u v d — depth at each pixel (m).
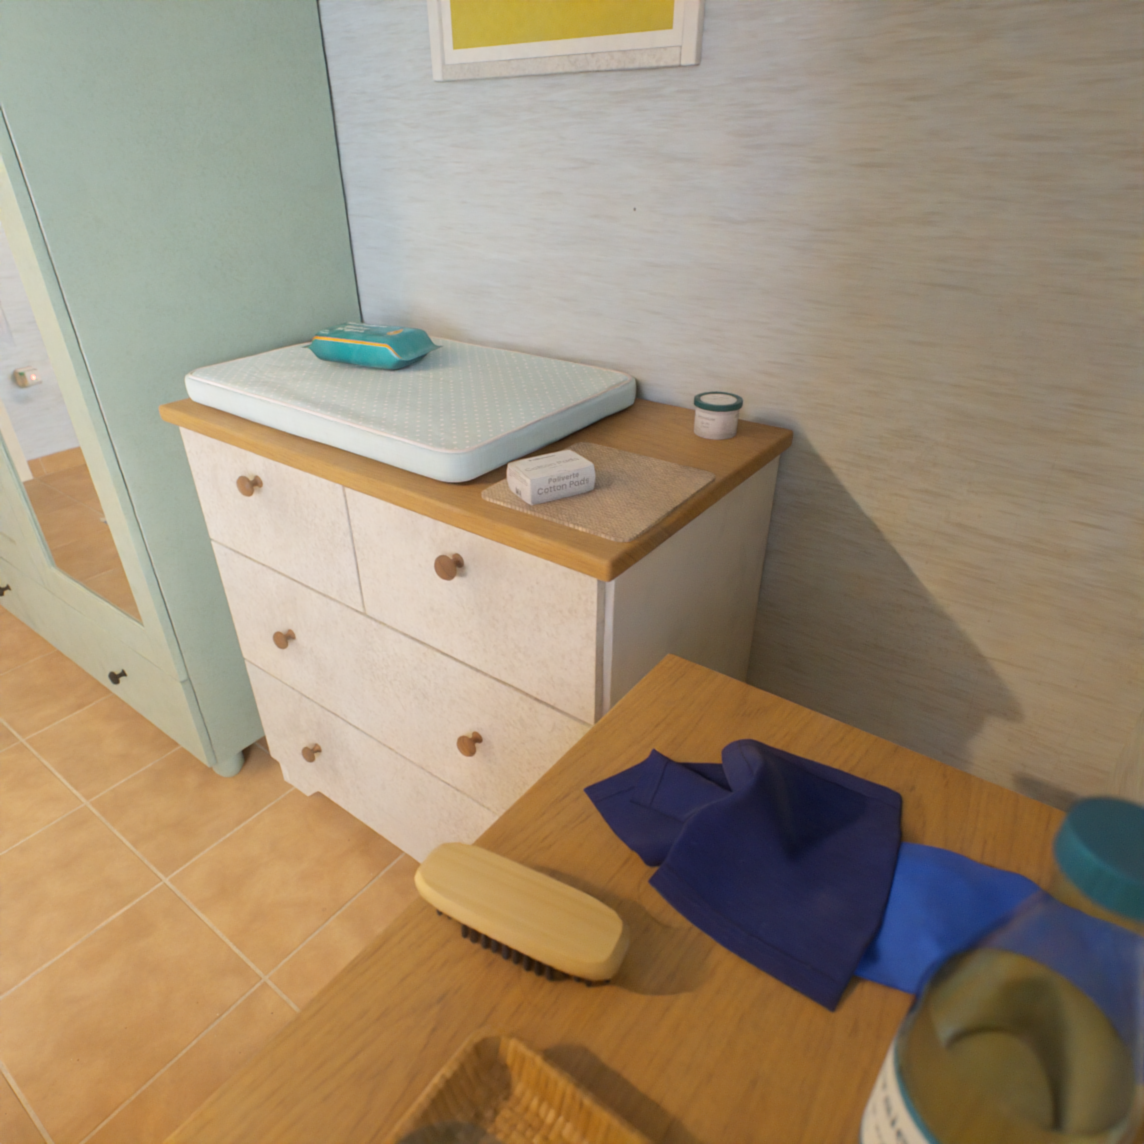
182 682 1.503
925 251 0.920
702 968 0.512
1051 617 1.008
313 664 1.305
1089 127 0.784
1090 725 1.035
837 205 0.957
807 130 0.943
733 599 1.157
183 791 1.659
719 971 0.510
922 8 0.826
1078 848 0.242
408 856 1.505
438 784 1.210
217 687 1.569
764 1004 0.490
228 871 1.477
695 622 1.053
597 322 1.246
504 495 0.894
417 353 1.192
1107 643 0.979
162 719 1.680
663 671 0.797
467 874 0.533
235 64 1.231
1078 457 0.913
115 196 1.149
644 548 0.812
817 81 0.914
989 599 1.047
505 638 0.941
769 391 1.115
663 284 1.147
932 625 1.113
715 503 0.979
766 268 1.044
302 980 1.284
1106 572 0.946
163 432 1.317
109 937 1.356
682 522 0.873
